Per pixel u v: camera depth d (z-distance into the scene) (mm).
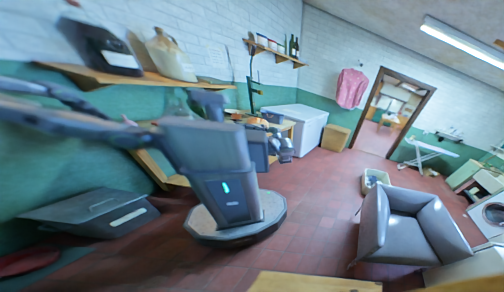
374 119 7319
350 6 1541
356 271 1188
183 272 883
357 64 2274
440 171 3808
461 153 3388
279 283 668
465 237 1974
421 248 1096
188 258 943
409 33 1659
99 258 835
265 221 1090
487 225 2149
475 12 1023
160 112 1046
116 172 970
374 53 2174
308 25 1989
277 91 2106
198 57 1113
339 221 1557
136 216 960
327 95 2603
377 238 827
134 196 924
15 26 561
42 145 705
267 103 2019
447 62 2099
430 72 2316
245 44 1400
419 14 1264
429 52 1980
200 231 908
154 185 1199
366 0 1338
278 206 1235
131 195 924
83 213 779
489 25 1097
